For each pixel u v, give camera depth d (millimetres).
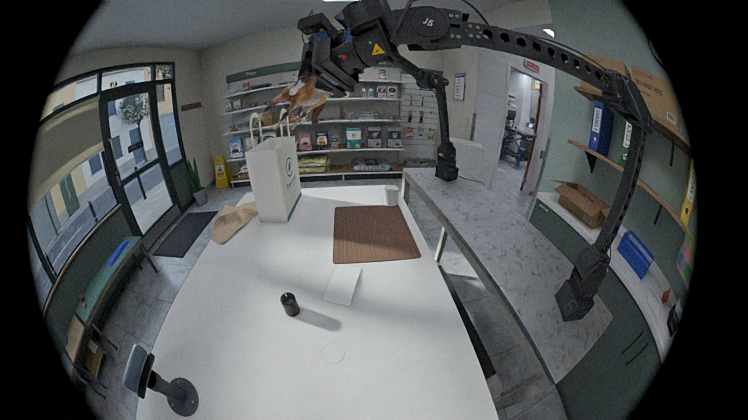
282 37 2471
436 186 998
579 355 221
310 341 375
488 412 213
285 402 255
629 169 156
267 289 486
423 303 458
